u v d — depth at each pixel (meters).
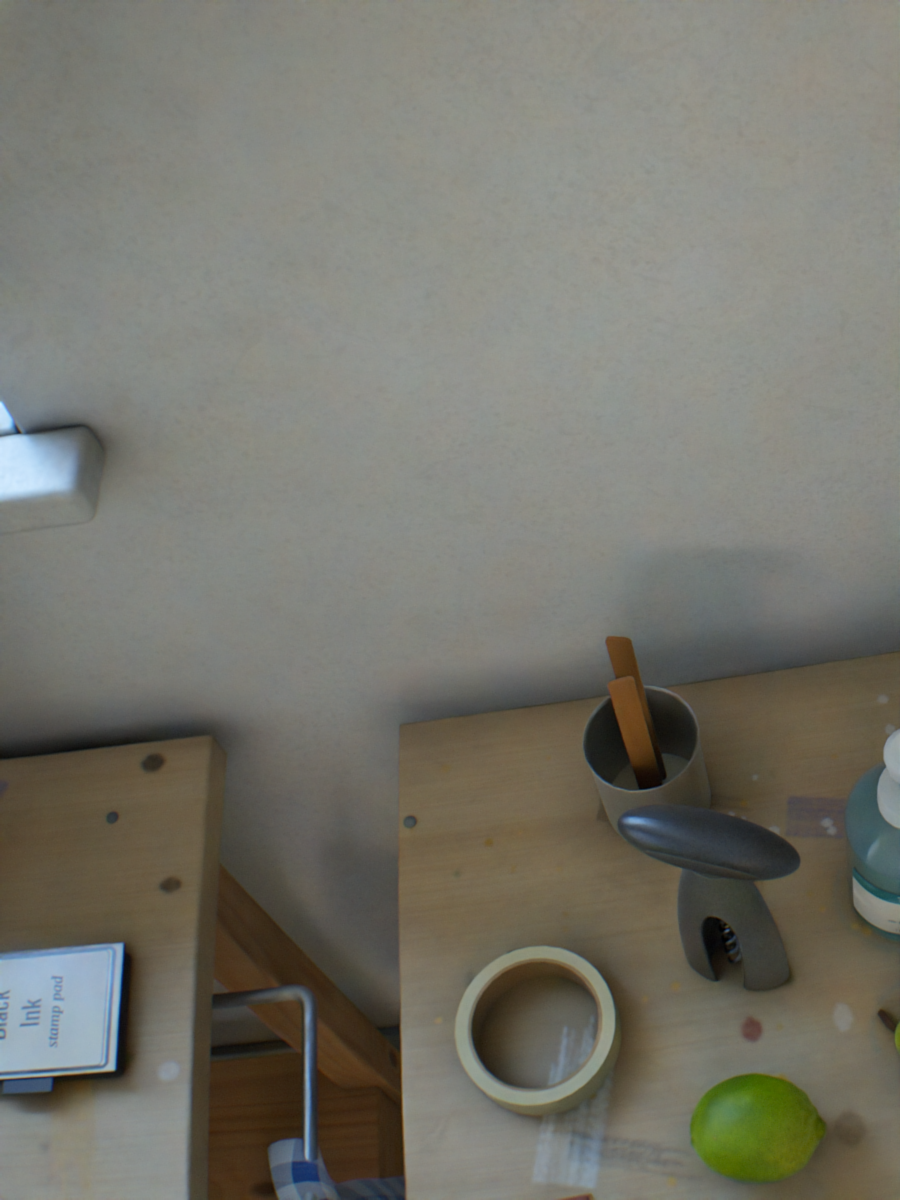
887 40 0.600
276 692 0.894
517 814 0.882
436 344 0.687
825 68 0.605
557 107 0.595
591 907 0.845
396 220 0.624
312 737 0.944
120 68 0.537
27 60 0.524
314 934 1.197
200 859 0.836
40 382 0.654
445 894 0.848
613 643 0.763
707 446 0.783
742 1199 0.743
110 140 0.561
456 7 0.549
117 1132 0.731
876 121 0.632
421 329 0.677
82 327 0.634
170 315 0.639
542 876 0.857
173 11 0.523
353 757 0.973
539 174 0.620
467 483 0.770
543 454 0.764
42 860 0.830
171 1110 0.741
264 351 0.668
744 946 0.759
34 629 0.800
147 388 0.671
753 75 0.601
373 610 0.844
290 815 1.023
